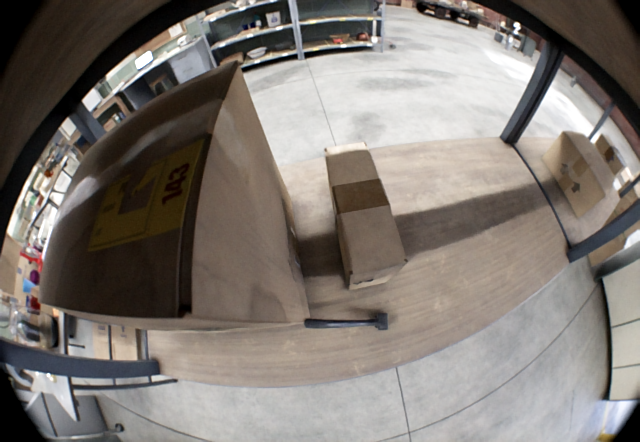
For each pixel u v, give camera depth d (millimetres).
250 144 205
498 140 532
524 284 316
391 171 485
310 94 1760
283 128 1524
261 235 184
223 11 1456
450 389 633
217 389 699
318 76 1960
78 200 108
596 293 579
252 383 285
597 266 672
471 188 447
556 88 2515
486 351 688
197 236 84
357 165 320
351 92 1730
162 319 63
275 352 315
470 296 330
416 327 318
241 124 181
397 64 2082
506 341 684
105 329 762
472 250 373
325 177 490
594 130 462
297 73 2055
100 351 662
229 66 177
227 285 101
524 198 419
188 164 96
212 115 121
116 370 167
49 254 80
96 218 90
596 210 353
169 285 66
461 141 529
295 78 1984
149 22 133
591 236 243
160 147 113
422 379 686
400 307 340
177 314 62
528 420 371
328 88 1796
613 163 288
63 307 54
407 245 395
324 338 325
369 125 1466
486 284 335
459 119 1489
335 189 300
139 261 71
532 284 311
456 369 679
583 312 571
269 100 1781
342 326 278
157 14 130
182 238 80
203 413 616
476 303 321
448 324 312
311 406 670
